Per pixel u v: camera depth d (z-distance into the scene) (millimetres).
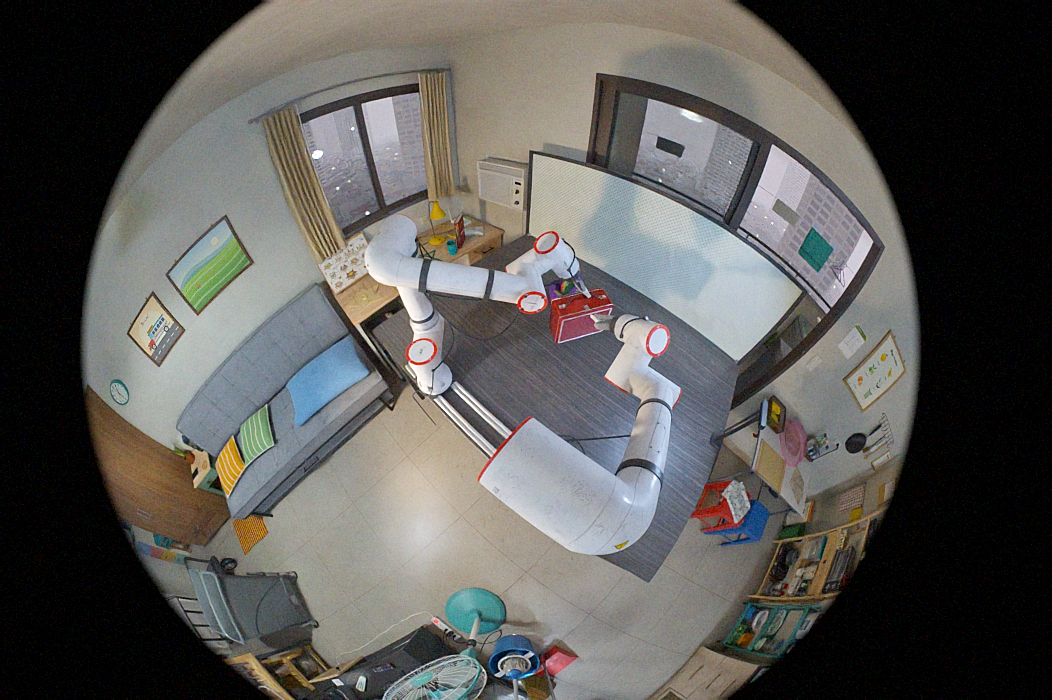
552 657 713
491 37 777
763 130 364
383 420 1848
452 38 792
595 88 799
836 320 472
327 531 1275
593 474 255
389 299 1608
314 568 1061
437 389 965
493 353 1142
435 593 1097
